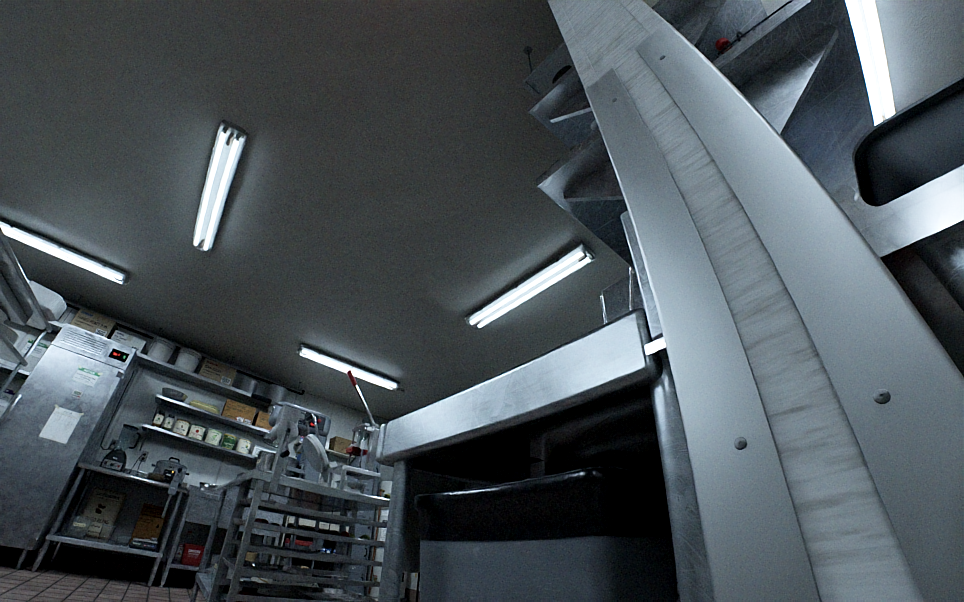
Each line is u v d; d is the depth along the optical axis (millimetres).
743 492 192
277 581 1776
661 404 410
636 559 483
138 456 3372
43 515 2278
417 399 4935
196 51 1539
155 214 2419
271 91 1731
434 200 2327
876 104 1475
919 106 270
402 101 1799
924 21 1230
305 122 1885
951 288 232
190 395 3991
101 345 3041
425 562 705
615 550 462
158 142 1941
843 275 192
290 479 1542
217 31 1473
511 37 1528
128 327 3764
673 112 371
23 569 2132
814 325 196
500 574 558
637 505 527
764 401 207
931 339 148
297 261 2821
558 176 795
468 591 592
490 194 2275
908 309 160
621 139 420
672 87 382
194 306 3414
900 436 144
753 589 165
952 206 223
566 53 1238
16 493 2221
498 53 1591
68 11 1339
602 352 481
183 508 3408
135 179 2158
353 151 2042
